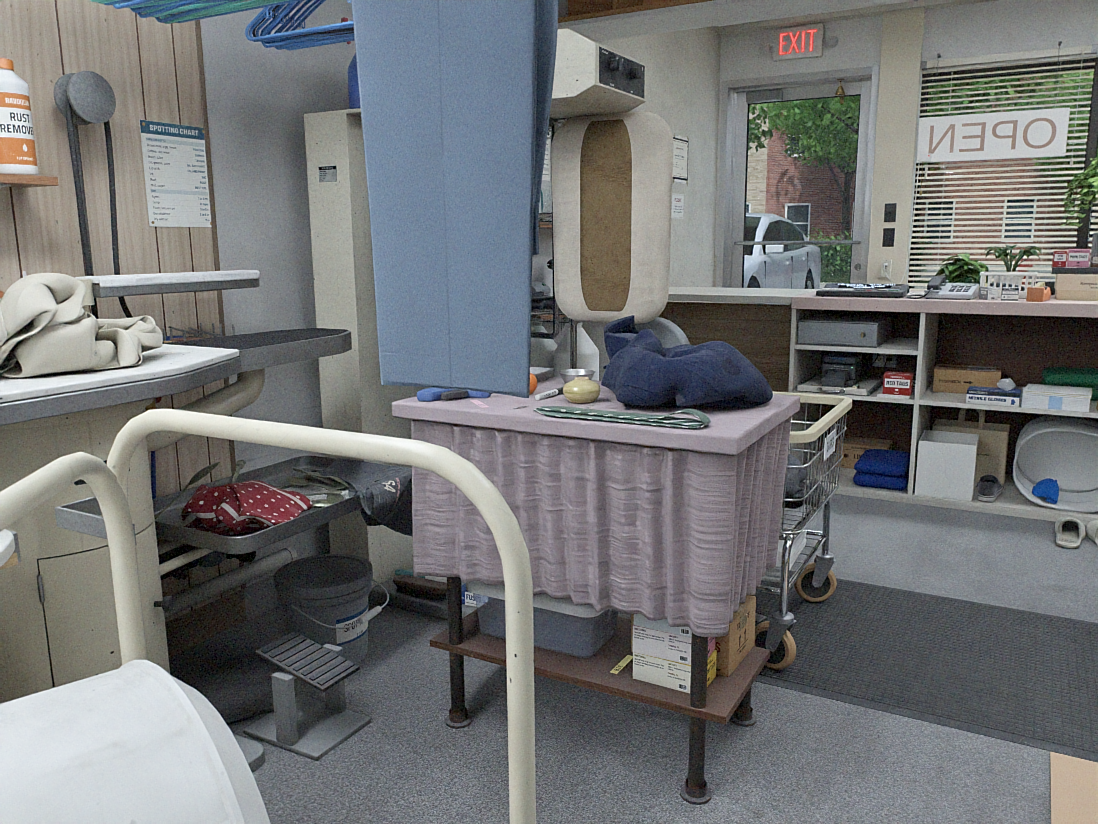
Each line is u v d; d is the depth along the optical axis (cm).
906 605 264.7
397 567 282.0
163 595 234.2
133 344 161.5
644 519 164.1
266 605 266.5
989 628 248.6
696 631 161.9
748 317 442.2
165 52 220.8
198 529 197.0
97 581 160.0
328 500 214.9
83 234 198.2
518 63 83.9
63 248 202.1
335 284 256.5
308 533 280.3
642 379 171.0
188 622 241.6
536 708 209.3
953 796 175.0
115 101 199.7
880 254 547.7
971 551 311.5
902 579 286.5
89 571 158.7
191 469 238.6
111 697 74.0
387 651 239.2
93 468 81.6
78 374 153.7
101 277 191.6
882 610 261.3
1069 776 179.8
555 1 85.0
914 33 517.5
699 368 166.8
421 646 242.0
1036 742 192.8
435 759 189.0
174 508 214.8
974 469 355.8
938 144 517.8
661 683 179.4
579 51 224.0
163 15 193.2
